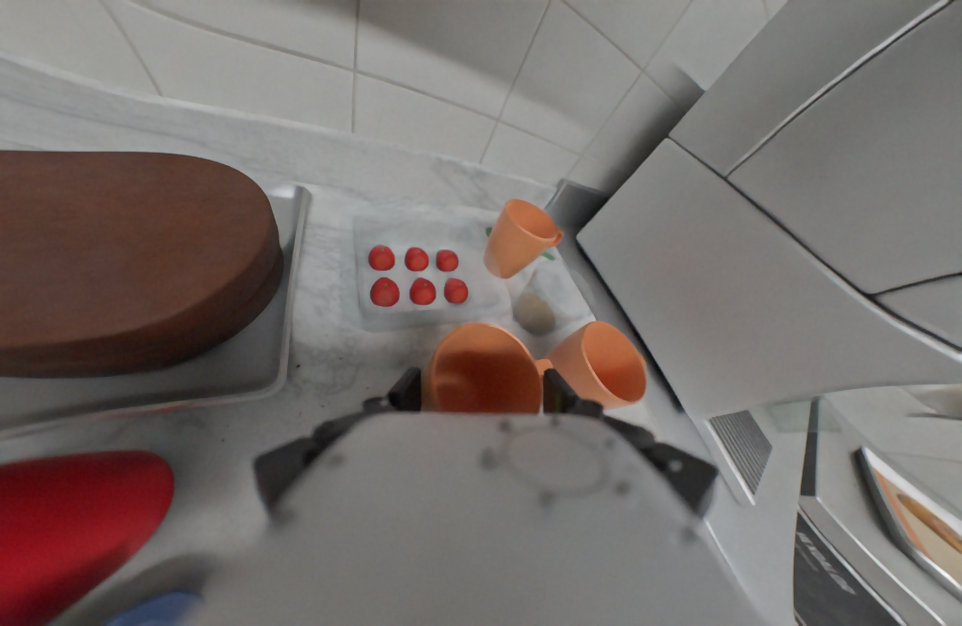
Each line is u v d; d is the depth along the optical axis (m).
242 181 0.200
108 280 0.117
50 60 0.172
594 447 0.064
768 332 0.245
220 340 0.168
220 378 0.161
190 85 0.205
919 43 0.168
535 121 0.352
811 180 0.210
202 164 0.192
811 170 0.209
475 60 0.266
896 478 0.493
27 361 0.101
